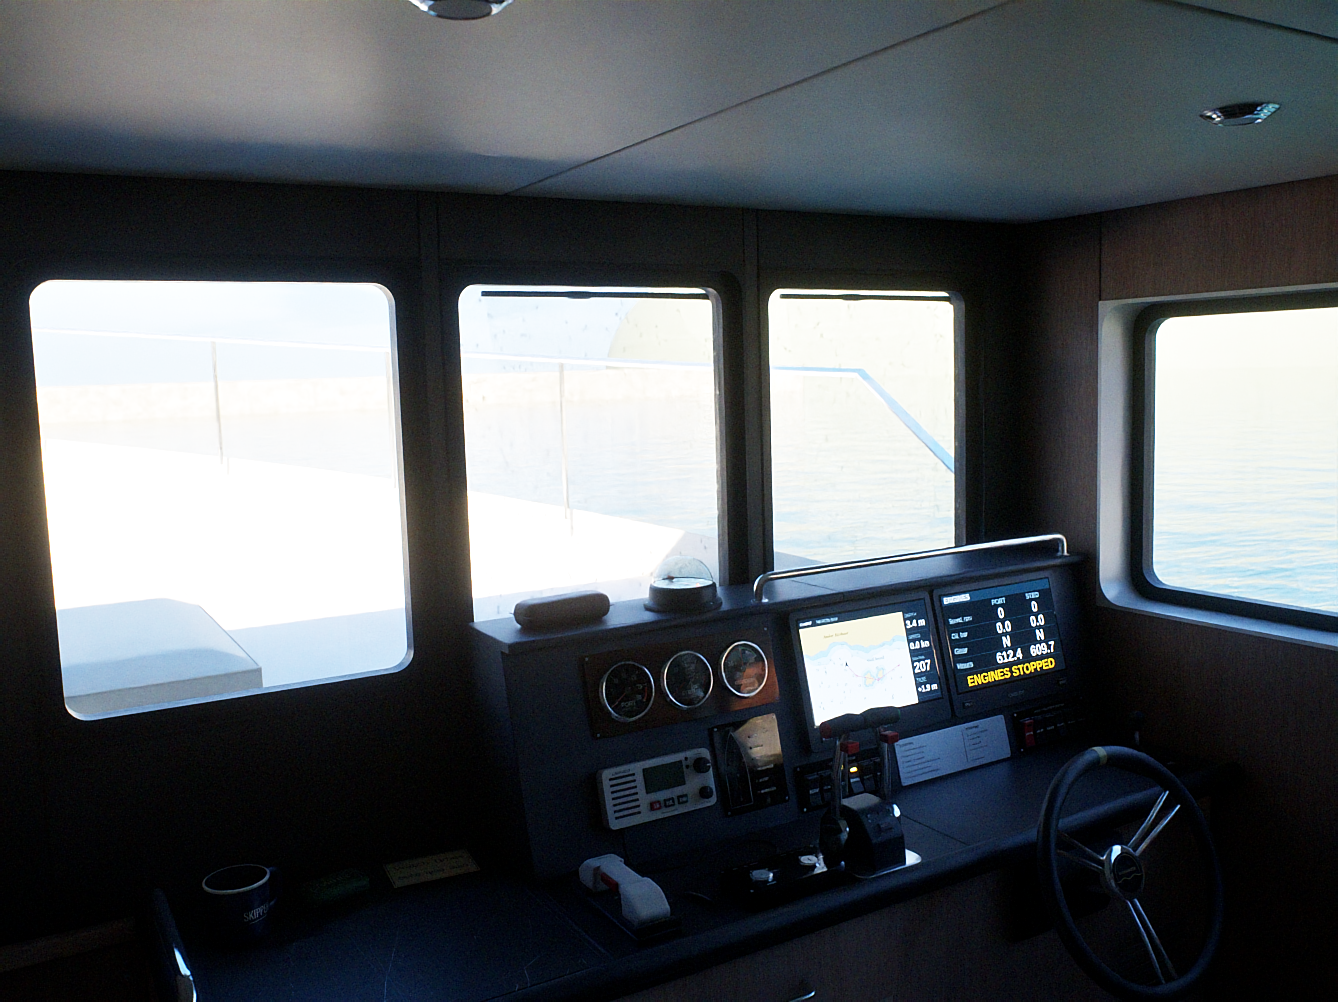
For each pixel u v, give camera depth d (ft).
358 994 4.526
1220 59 3.588
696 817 5.901
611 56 3.376
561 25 3.060
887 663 6.615
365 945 4.924
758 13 3.008
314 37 3.090
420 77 3.540
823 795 6.266
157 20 2.895
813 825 6.107
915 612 6.786
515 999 4.415
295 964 4.775
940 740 6.766
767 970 5.170
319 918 5.202
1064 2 2.981
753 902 5.130
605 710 5.738
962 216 7.276
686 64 3.490
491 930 5.030
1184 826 6.781
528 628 5.803
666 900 4.986
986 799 6.392
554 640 5.594
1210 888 5.946
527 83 3.657
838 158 5.137
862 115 4.270
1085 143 4.935
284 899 5.404
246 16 2.892
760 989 5.158
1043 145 4.957
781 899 5.202
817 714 6.313
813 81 3.742
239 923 4.918
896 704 6.592
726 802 5.987
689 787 5.833
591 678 5.745
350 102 3.826
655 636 5.983
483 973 4.664
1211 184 6.194
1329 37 3.406
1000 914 6.017
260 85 3.566
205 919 5.218
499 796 5.733
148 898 4.872
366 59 3.321
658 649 5.959
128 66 3.299
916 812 6.239
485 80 3.603
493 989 4.539
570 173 5.315
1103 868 5.765
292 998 4.508
